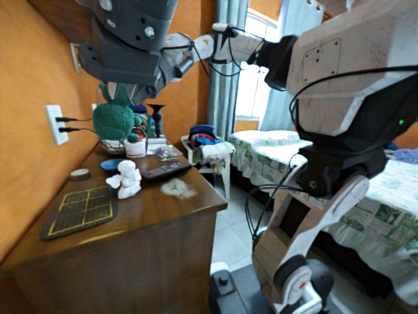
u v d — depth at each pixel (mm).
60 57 543
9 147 284
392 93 262
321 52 317
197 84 1908
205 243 445
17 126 309
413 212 751
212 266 877
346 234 971
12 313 254
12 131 295
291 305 610
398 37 222
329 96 329
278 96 2519
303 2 2075
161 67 394
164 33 194
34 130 360
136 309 402
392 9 220
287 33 2119
